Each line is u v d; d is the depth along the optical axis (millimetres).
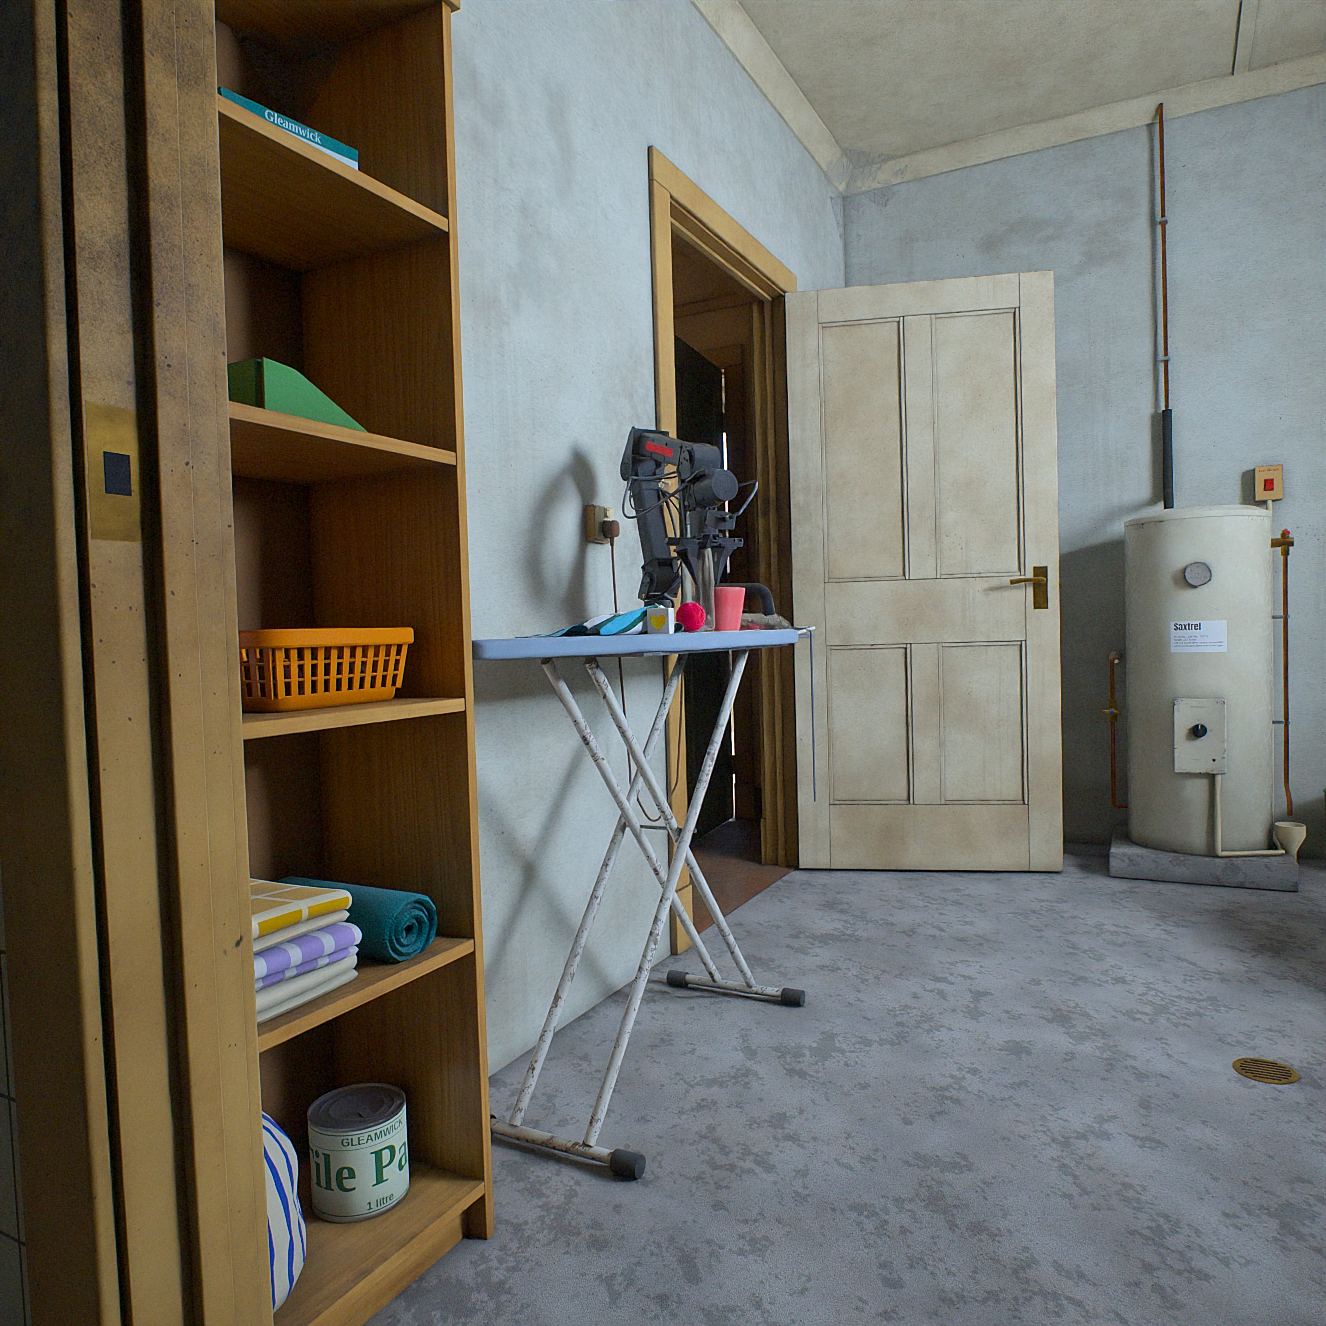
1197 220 3396
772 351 3376
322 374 1427
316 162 1100
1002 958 2438
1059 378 3637
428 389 1332
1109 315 3545
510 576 1944
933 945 2555
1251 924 2637
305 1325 1069
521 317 1984
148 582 653
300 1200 1313
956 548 3259
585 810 2185
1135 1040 1935
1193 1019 2025
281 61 1409
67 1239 635
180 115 676
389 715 1198
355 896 1275
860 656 3329
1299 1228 1316
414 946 1261
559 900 2088
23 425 614
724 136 2916
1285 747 3121
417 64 1317
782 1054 1926
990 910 2850
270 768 1385
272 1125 1155
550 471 2073
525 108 2001
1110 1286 1217
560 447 2108
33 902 634
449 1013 1366
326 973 1140
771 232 3259
